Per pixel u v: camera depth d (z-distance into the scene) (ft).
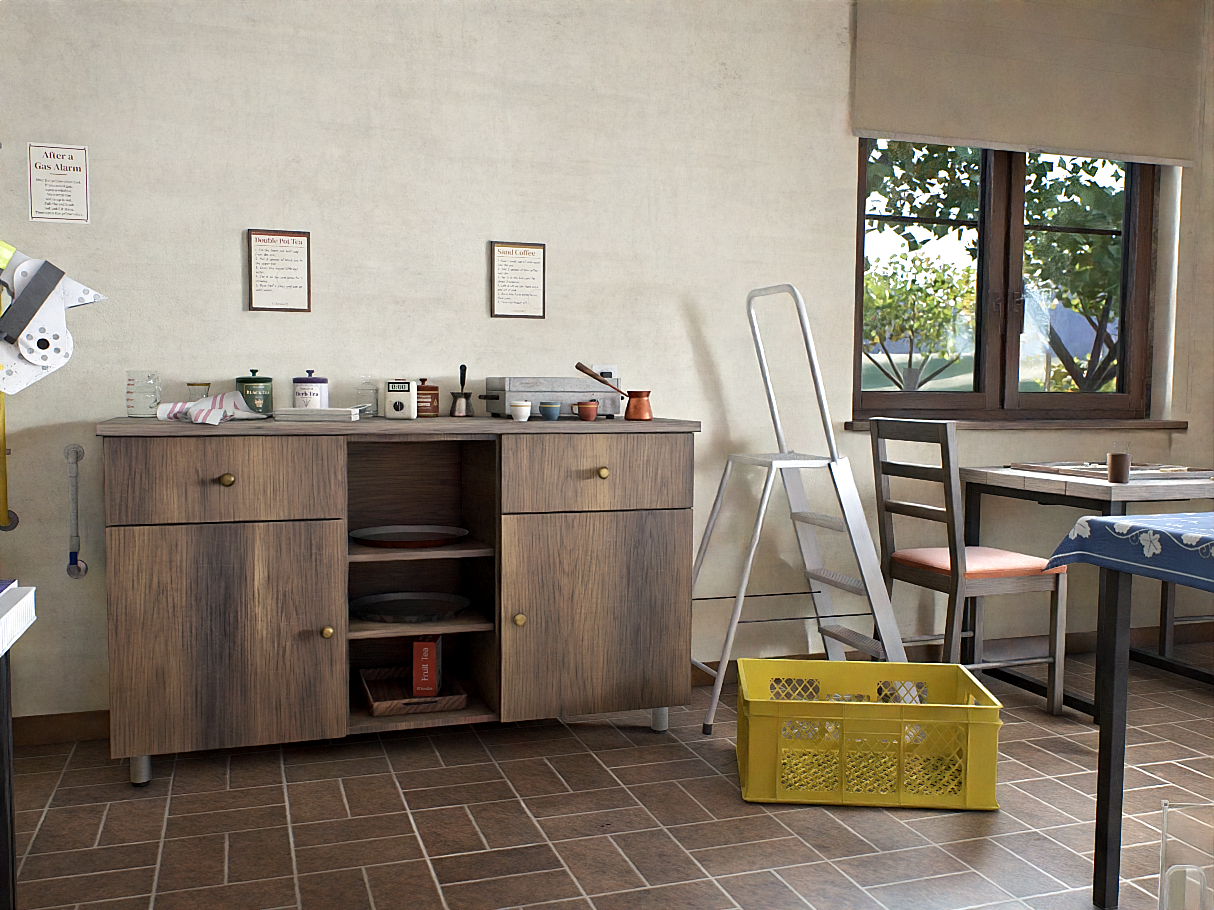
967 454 12.869
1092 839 7.969
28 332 3.642
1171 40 13.332
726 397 11.826
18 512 9.706
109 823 8.112
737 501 11.954
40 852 7.604
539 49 10.910
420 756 9.624
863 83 12.020
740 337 11.830
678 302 11.572
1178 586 14.040
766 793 8.594
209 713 8.757
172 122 9.886
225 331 10.153
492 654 9.669
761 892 7.092
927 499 12.735
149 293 9.923
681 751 9.812
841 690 9.758
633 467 9.771
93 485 9.885
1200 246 13.769
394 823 8.155
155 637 8.588
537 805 8.526
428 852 7.656
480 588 10.112
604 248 11.270
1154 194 13.997
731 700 11.416
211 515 8.659
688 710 11.052
